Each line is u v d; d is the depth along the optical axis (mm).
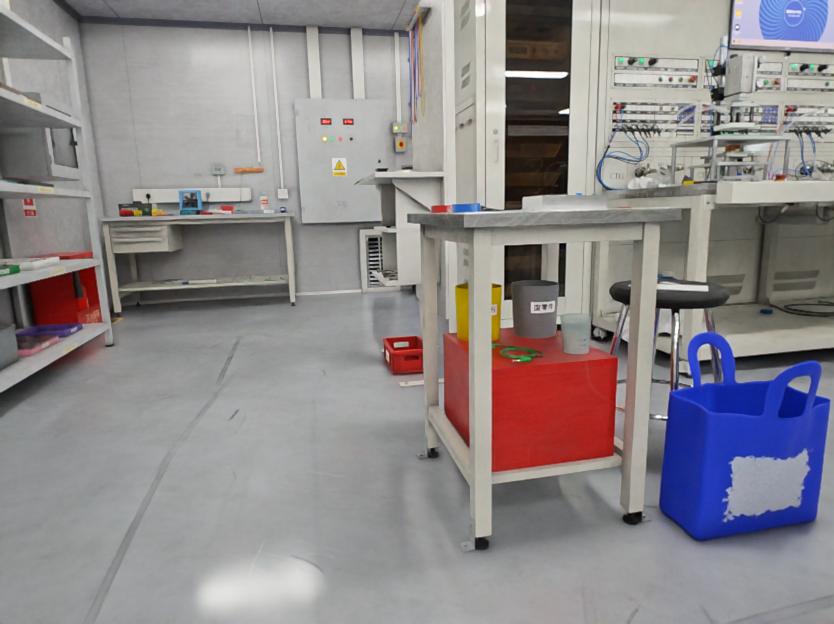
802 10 3078
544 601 1058
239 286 5006
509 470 1268
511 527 1307
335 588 1110
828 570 1126
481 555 1204
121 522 1372
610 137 2982
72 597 1104
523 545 1236
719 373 1551
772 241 3257
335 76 4858
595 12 2839
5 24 2415
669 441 1315
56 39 3931
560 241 1132
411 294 5001
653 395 2186
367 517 1366
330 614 1039
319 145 4727
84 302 3631
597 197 1111
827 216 2455
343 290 5224
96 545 1278
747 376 2394
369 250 5097
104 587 1132
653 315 1208
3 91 2246
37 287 3263
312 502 1443
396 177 2237
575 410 1278
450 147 2228
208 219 4281
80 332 2993
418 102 2626
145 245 4211
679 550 1203
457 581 1122
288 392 2340
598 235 1149
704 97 3064
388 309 4264
